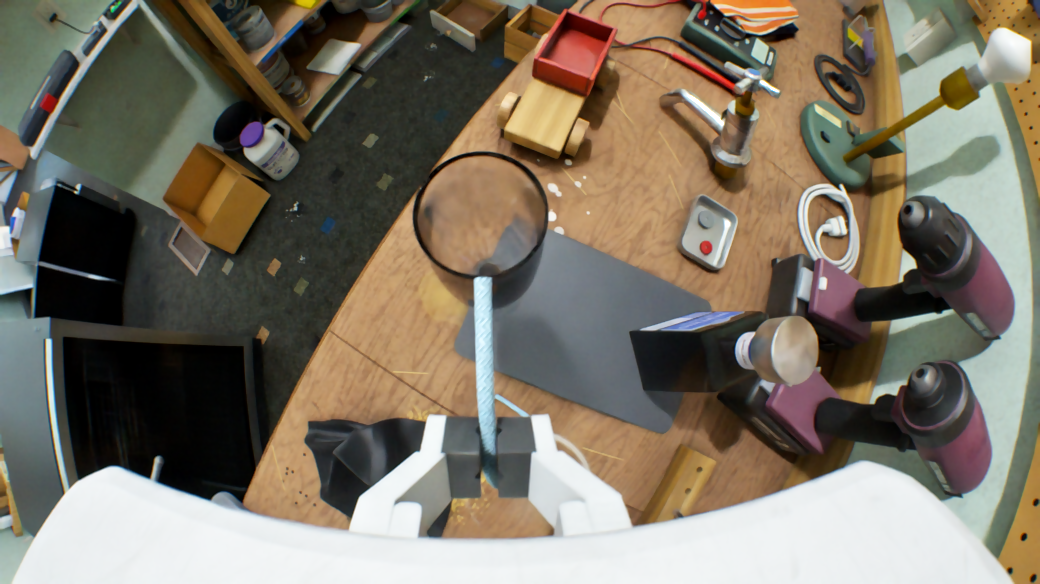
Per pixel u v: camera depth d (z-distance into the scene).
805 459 0.330
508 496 0.091
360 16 1.277
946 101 0.192
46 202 0.649
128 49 0.585
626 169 0.382
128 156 0.818
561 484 0.076
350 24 1.267
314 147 1.303
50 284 0.687
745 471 0.341
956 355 0.197
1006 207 0.159
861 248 0.394
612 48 0.408
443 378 0.340
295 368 1.178
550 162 0.378
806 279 0.315
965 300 0.143
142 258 1.184
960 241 0.132
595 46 0.359
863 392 0.297
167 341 0.691
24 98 0.284
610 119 0.391
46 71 0.322
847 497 0.051
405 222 0.359
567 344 0.348
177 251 1.200
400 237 0.357
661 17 0.426
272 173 1.205
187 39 0.761
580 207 0.372
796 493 0.057
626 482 0.334
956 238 0.130
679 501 0.305
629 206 0.376
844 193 0.375
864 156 0.394
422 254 0.356
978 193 0.204
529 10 1.263
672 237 0.374
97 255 0.967
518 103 0.348
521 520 0.323
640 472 0.337
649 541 0.052
